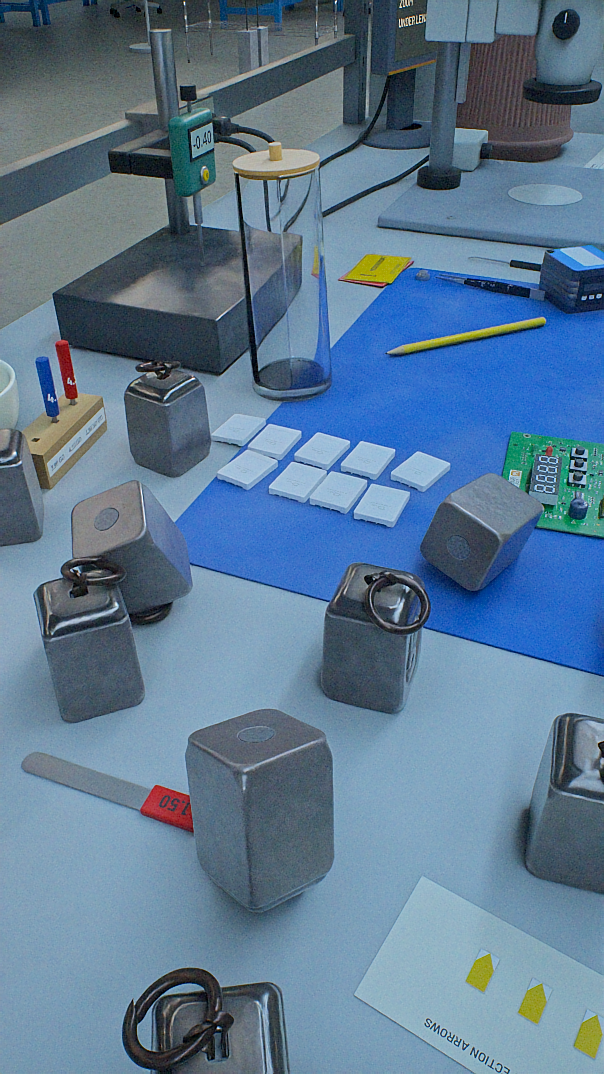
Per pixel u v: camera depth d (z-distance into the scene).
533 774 0.416
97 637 0.418
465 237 1.043
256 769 0.321
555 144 1.298
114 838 0.391
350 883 0.372
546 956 0.345
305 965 0.344
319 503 0.592
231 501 0.600
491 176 1.198
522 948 0.348
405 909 0.362
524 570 0.536
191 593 0.526
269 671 0.473
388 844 0.387
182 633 0.498
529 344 0.796
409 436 0.667
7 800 0.408
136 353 0.776
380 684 0.436
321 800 0.344
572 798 0.336
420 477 0.612
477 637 0.489
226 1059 0.255
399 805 0.403
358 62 1.478
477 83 1.276
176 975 0.276
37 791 0.412
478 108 1.290
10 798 0.409
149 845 0.388
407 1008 0.330
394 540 0.562
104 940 0.354
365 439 0.664
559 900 0.365
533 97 1.032
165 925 0.358
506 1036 0.322
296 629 0.499
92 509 0.473
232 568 0.541
